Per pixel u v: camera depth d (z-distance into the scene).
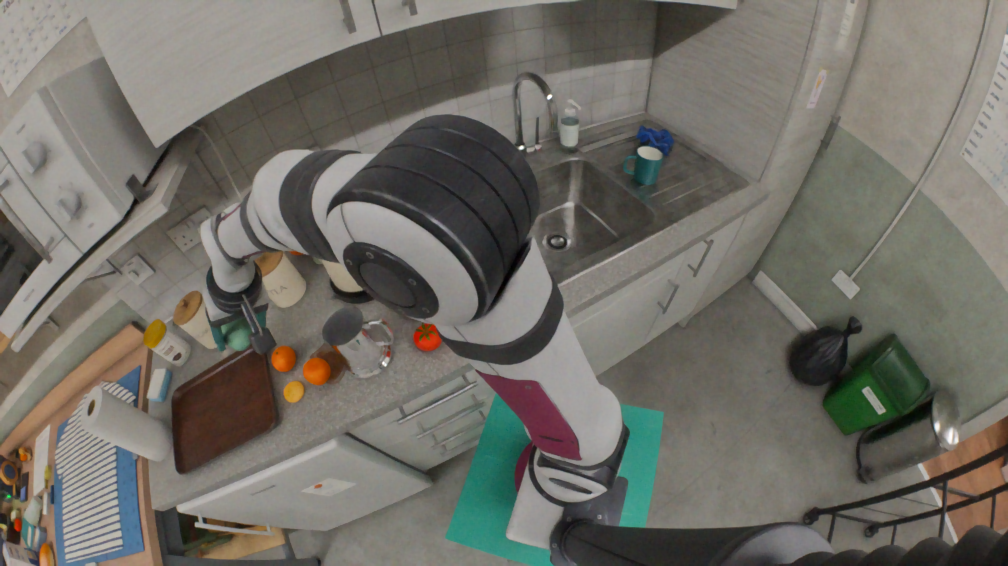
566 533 0.356
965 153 0.376
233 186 0.686
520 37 0.811
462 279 0.108
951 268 0.580
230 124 0.619
